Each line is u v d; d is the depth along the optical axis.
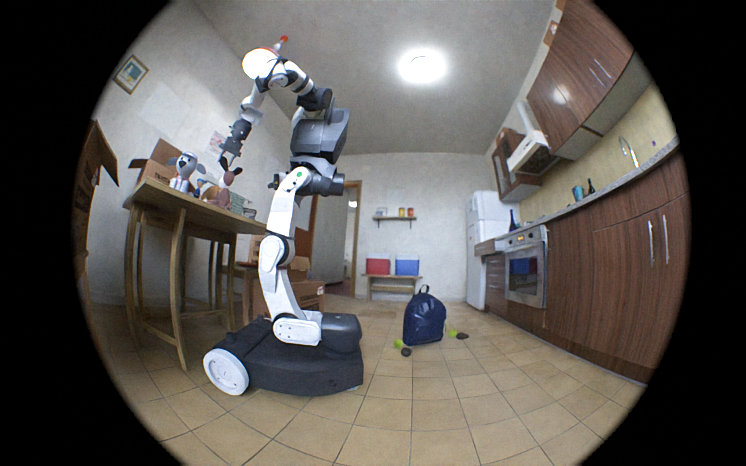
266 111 2.061
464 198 3.291
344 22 1.118
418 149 3.499
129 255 0.303
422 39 1.312
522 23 0.713
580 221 0.660
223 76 1.152
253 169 2.037
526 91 1.525
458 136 2.955
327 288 4.107
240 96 1.522
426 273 3.129
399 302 2.954
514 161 1.586
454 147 3.296
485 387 0.583
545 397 0.348
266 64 0.443
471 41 1.202
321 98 0.711
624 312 0.252
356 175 3.694
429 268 3.138
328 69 1.753
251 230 0.951
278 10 0.792
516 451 0.154
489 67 1.481
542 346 0.814
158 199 0.366
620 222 0.360
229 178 0.674
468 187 3.320
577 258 0.672
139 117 0.384
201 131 1.148
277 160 2.511
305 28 1.120
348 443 0.312
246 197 1.964
